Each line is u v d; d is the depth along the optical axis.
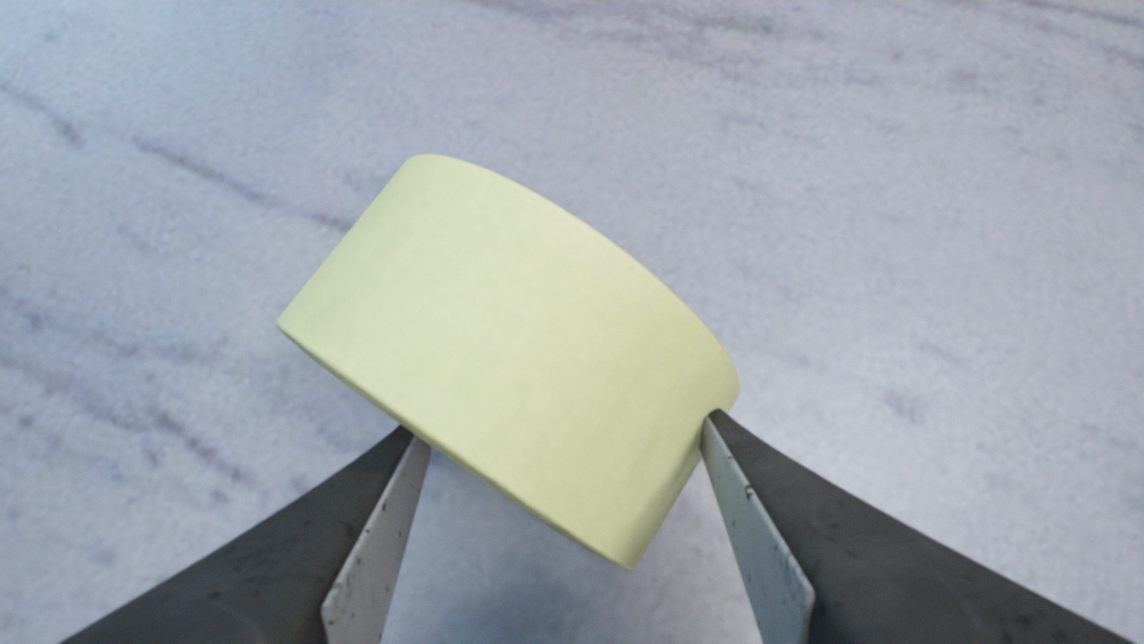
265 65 0.264
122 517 0.218
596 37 0.268
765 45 0.267
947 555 0.093
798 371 0.232
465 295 0.130
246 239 0.244
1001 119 0.259
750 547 0.114
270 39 0.267
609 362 0.132
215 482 0.221
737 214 0.248
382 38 0.268
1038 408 0.229
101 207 0.248
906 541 0.097
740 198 0.249
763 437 0.226
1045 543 0.217
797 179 0.252
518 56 0.266
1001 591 0.085
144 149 0.254
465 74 0.263
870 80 0.263
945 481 0.222
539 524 0.218
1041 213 0.248
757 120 0.258
